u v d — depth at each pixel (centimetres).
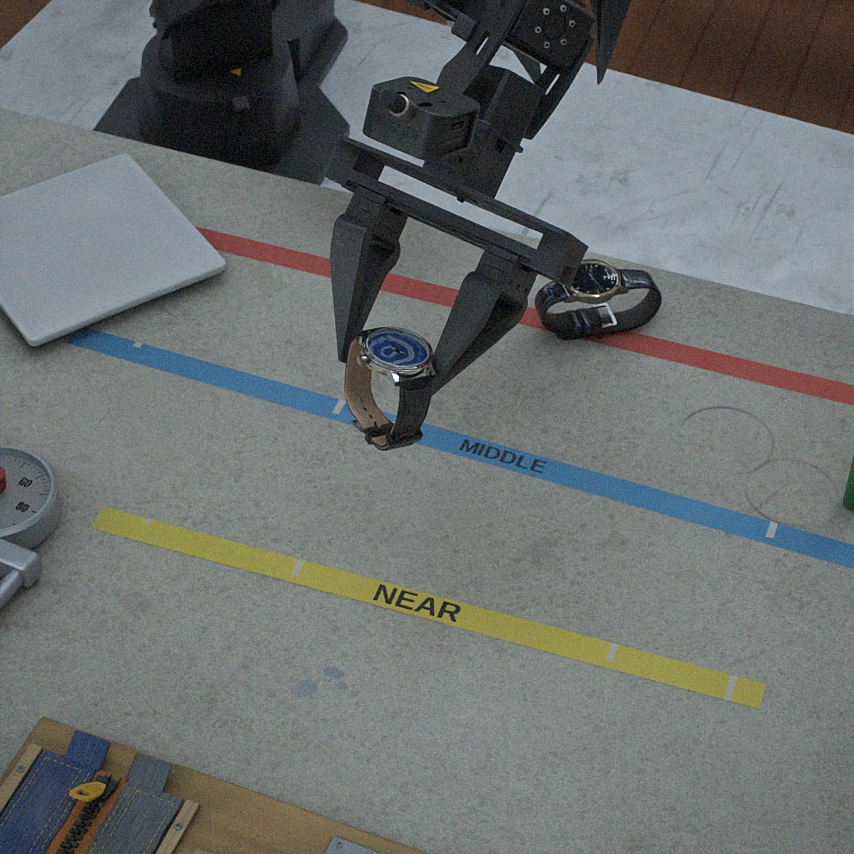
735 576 126.7
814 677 121.2
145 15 190.5
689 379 139.2
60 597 124.7
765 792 115.4
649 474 132.8
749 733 118.3
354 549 127.9
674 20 304.4
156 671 120.8
